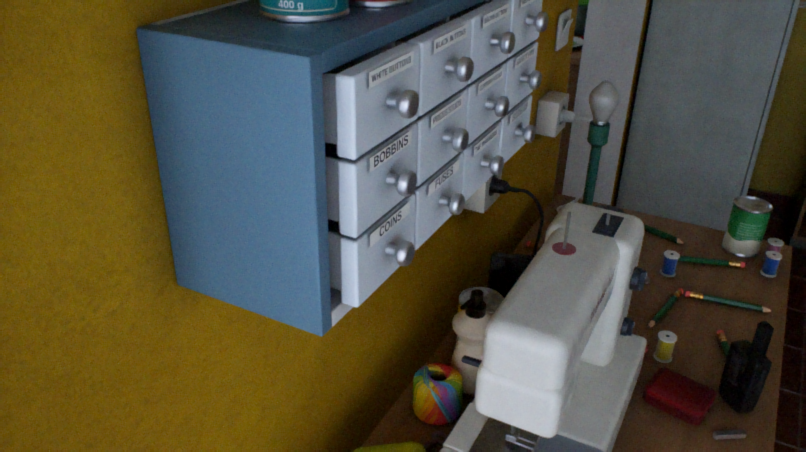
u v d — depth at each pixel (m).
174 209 0.609
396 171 0.594
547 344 0.771
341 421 1.052
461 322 1.063
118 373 0.615
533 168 1.675
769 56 2.426
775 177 3.321
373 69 0.519
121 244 0.583
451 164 0.703
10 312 0.505
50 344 0.543
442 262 1.275
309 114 0.496
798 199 3.179
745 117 2.543
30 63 0.473
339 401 1.029
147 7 0.548
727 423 1.067
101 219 0.558
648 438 1.038
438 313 1.321
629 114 2.745
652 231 1.574
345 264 0.576
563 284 0.864
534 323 0.793
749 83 2.490
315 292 0.569
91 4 0.503
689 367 1.179
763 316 1.309
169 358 0.671
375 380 1.130
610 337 1.027
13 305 0.506
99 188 0.549
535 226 1.599
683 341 1.240
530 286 0.859
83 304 0.562
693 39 2.516
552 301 0.832
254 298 0.609
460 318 1.069
